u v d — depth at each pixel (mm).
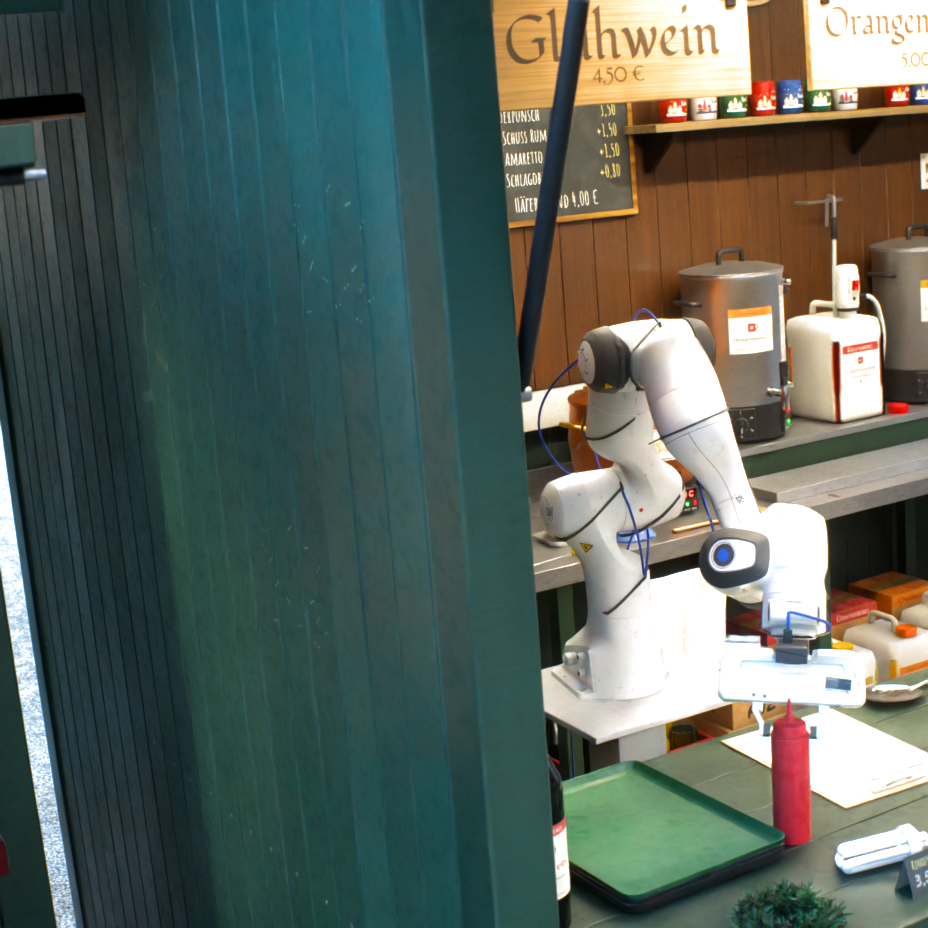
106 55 2516
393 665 1935
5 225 3295
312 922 2356
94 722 3340
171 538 2635
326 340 1943
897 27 2260
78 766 3556
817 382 4506
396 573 1881
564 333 4312
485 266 1666
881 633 4493
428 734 1881
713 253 4528
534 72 1970
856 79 2234
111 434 2845
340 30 1768
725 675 2167
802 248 4690
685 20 2073
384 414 1836
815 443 4377
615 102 2036
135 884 3285
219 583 2458
